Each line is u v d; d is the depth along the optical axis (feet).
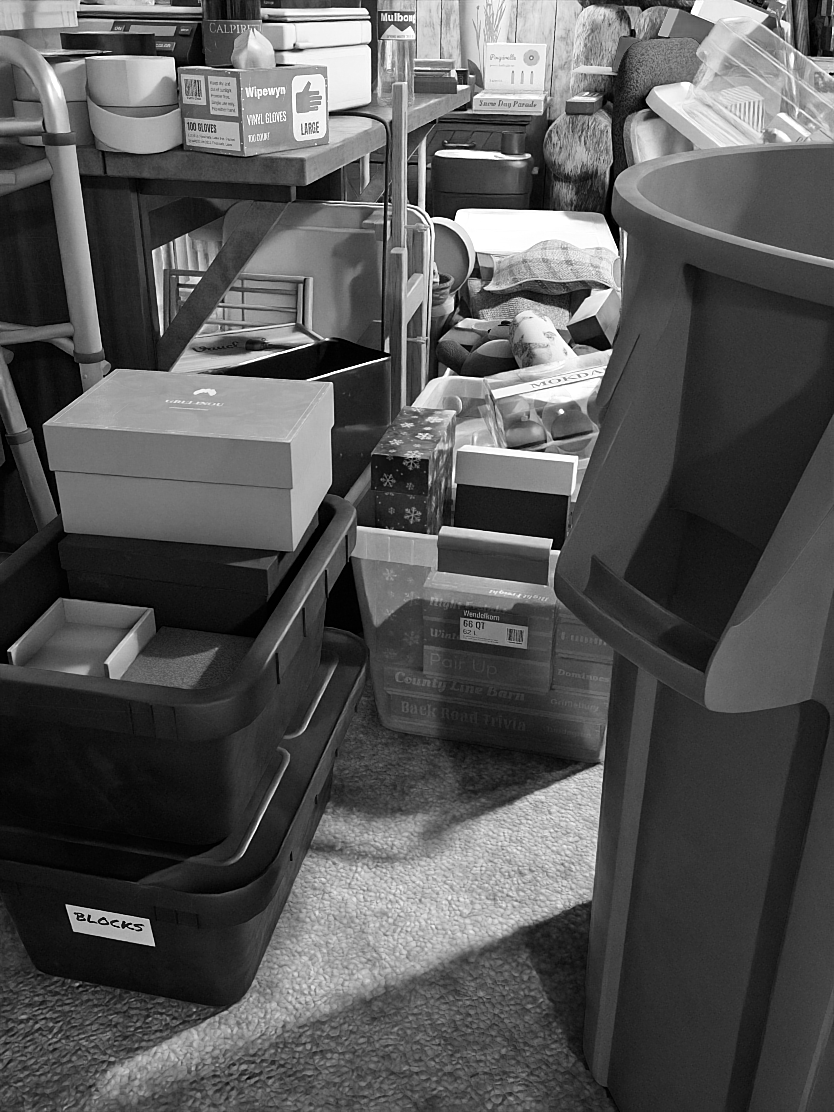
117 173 4.050
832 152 2.962
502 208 10.755
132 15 4.870
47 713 2.793
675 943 2.544
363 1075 3.195
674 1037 2.655
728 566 2.048
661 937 2.598
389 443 4.225
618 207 2.142
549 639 4.237
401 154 5.132
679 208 2.722
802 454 1.759
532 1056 3.261
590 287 8.294
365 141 4.675
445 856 4.014
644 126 5.994
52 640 3.342
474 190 10.680
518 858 4.007
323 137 4.190
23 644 3.196
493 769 4.469
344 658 4.023
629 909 2.745
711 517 1.985
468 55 12.160
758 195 2.927
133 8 4.867
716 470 1.941
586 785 4.383
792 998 2.209
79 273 3.800
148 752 2.918
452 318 8.335
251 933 3.304
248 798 3.248
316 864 3.968
